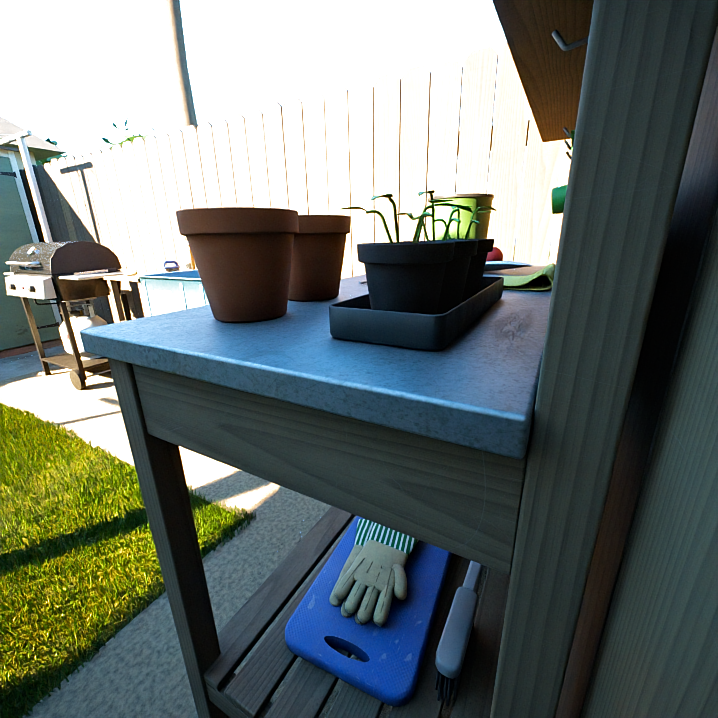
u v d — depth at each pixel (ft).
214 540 4.123
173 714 2.612
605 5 0.517
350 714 1.881
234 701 1.956
